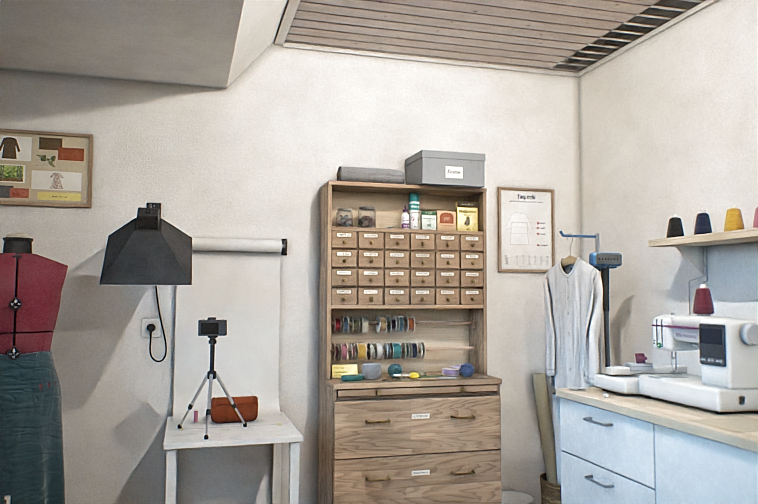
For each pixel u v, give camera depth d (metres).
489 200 3.601
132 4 2.314
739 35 2.698
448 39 3.283
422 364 3.429
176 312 3.107
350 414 2.971
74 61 2.889
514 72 3.683
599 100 3.594
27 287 2.575
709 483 1.967
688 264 2.936
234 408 2.818
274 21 2.956
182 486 3.102
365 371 3.120
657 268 3.127
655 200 3.150
